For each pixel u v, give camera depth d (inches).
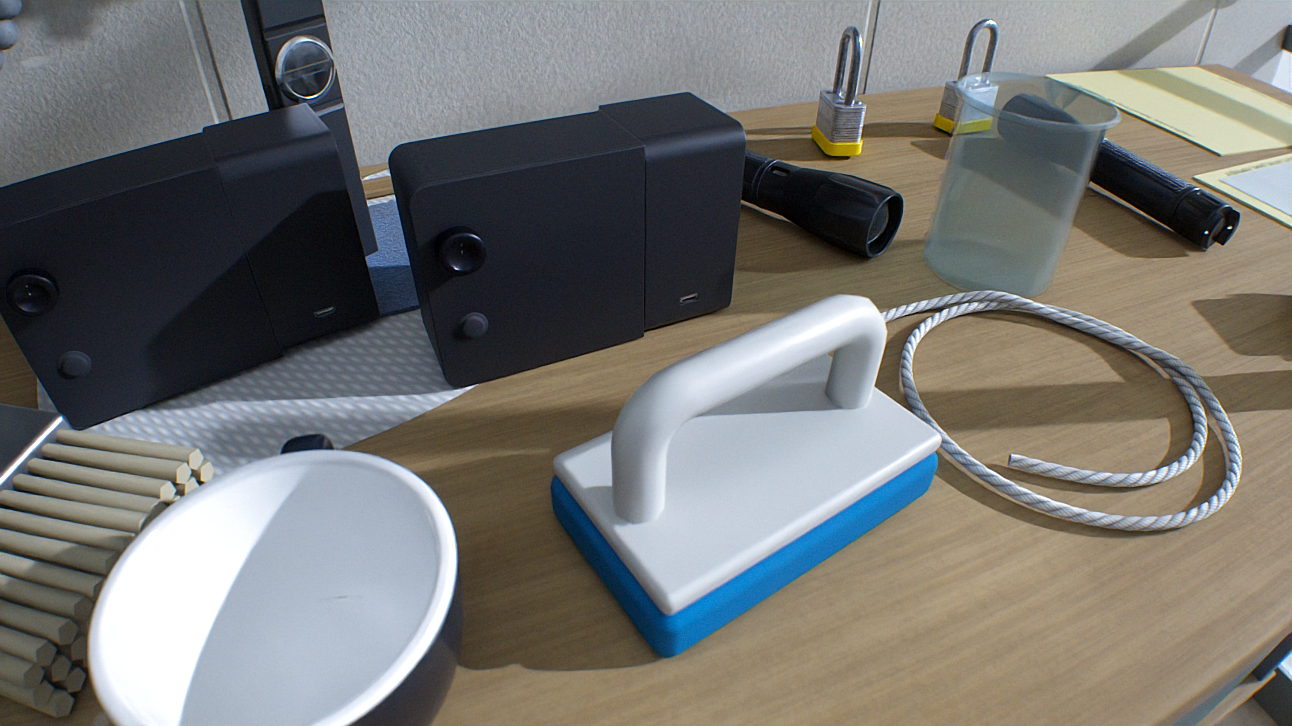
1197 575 8.74
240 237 10.88
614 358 12.51
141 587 6.41
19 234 8.97
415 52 18.65
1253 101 25.42
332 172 11.18
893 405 9.75
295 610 7.91
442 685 6.29
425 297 10.89
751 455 9.01
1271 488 9.87
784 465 8.87
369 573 8.07
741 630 8.37
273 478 7.38
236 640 7.42
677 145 11.01
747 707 7.62
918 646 8.15
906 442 9.18
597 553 8.47
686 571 7.65
